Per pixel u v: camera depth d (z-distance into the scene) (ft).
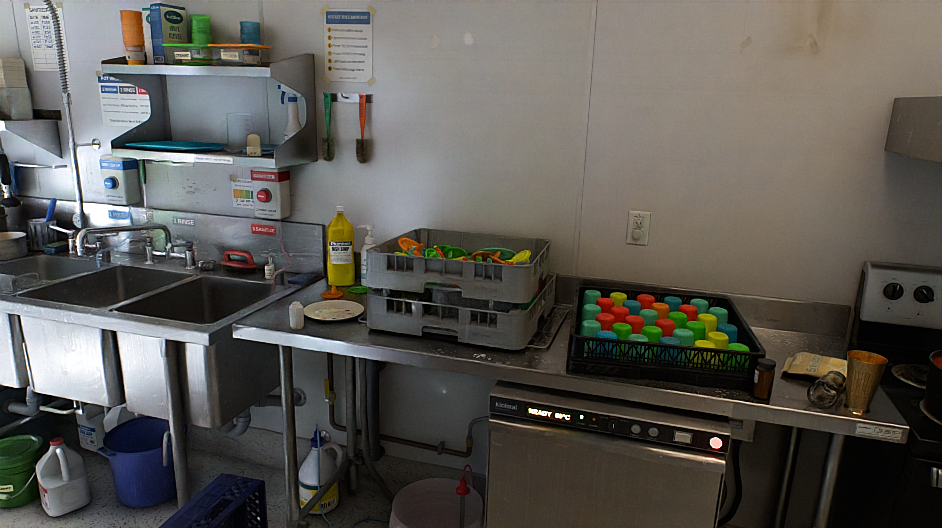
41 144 8.802
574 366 5.504
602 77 6.685
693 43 6.351
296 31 7.587
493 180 7.313
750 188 6.521
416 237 7.493
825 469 5.277
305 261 8.226
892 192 6.152
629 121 6.712
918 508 4.785
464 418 8.205
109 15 8.314
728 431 5.048
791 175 6.379
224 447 9.560
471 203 7.460
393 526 6.479
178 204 8.729
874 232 6.282
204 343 6.217
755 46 6.195
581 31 6.636
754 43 6.192
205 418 6.688
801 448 7.014
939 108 4.921
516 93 6.992
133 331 6.457
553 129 6.968
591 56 6.661
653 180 6.786
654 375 5.429
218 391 6.632
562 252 7.278
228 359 6.714
